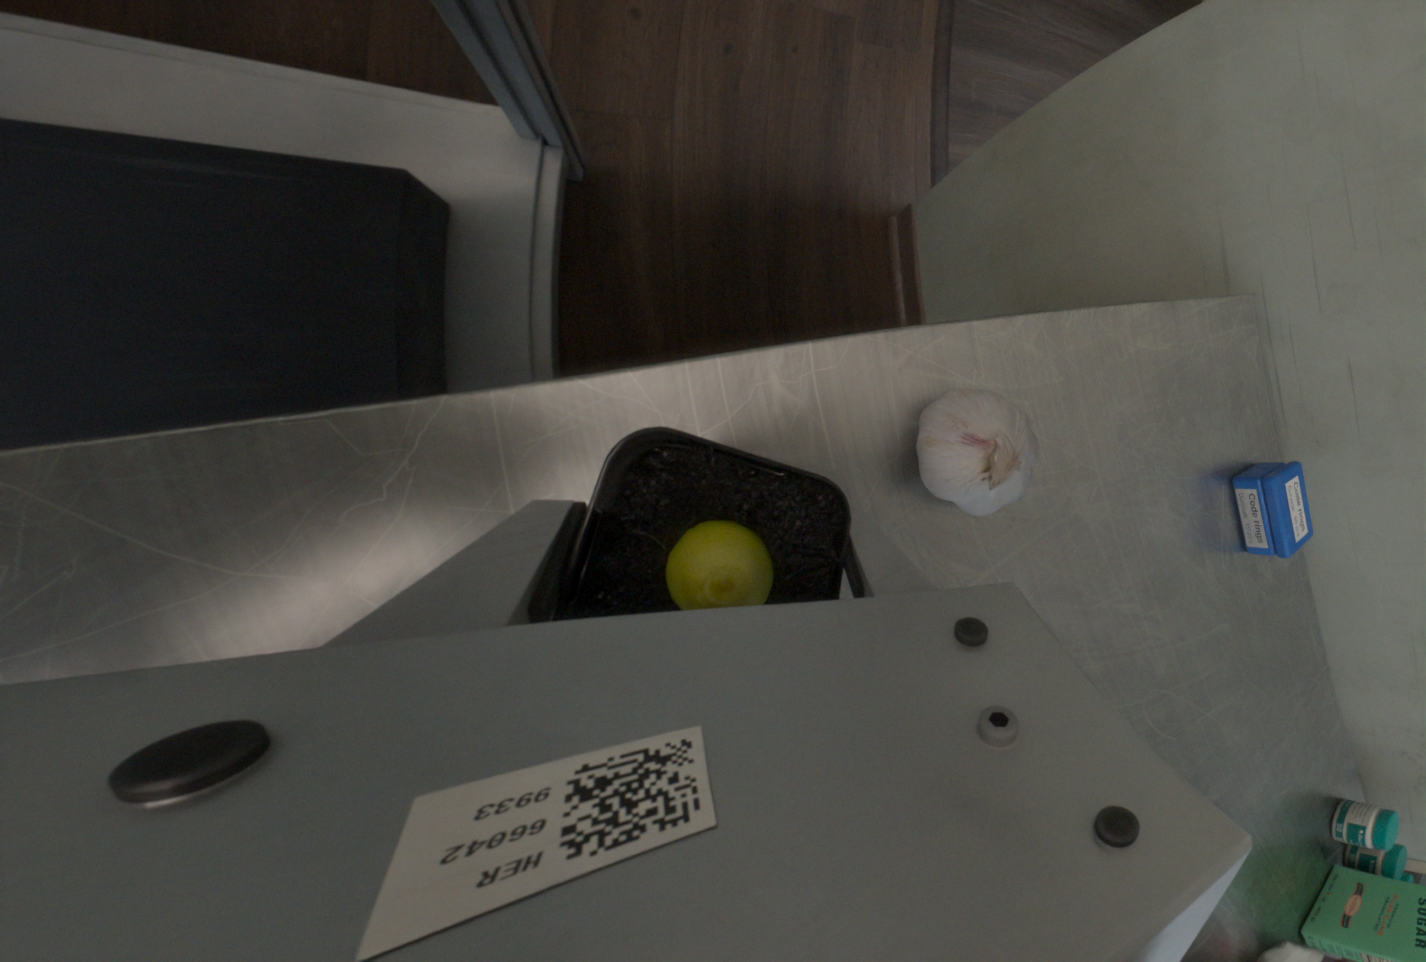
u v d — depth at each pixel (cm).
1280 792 33.6
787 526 6.5
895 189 69.0
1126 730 6.3
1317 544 46.0
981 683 5.5
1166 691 25.5
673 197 31.5
